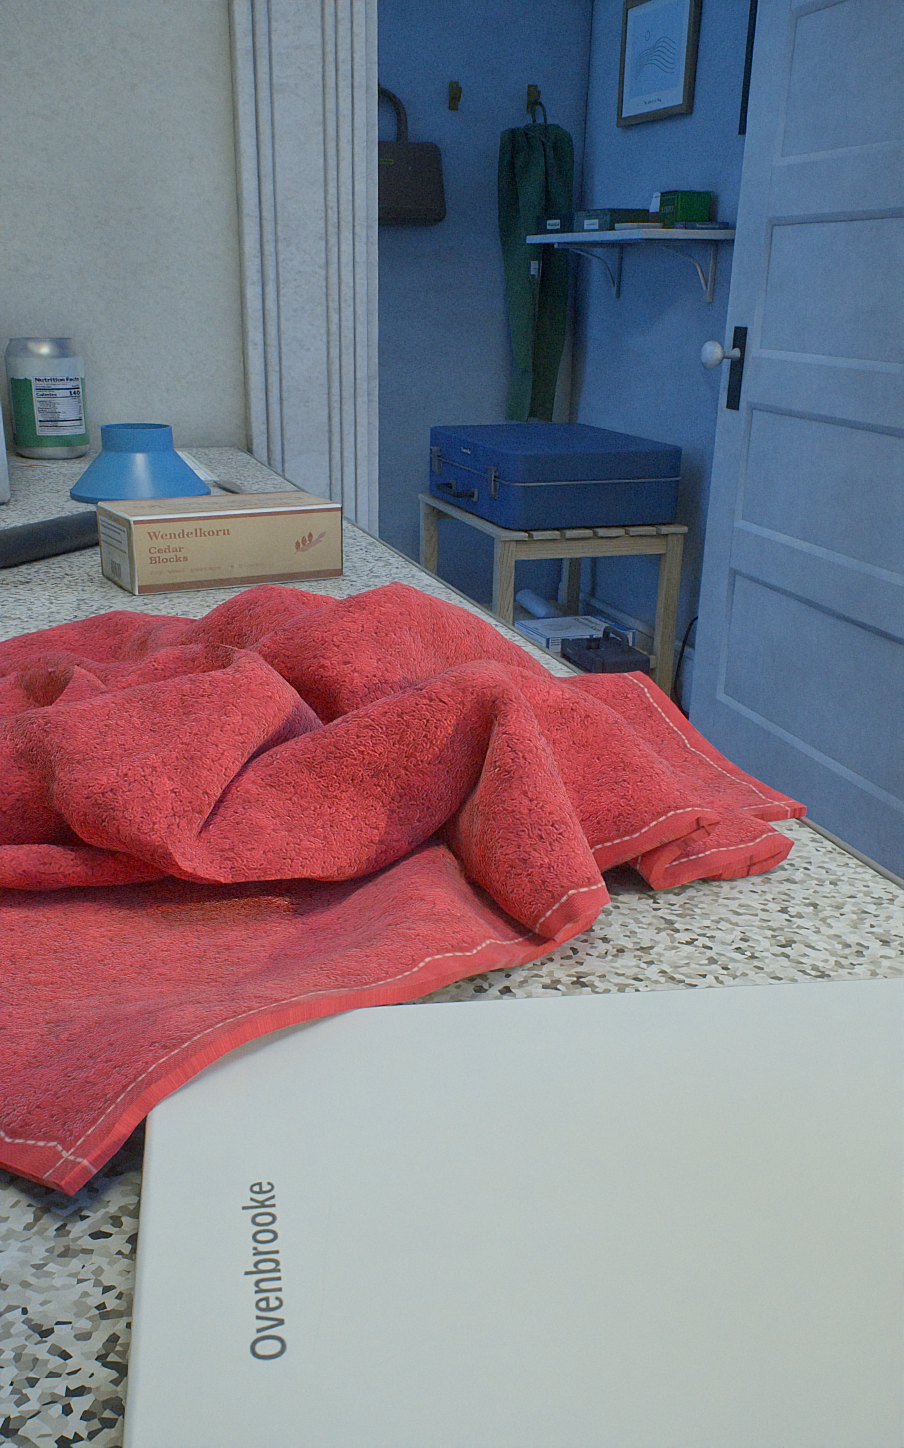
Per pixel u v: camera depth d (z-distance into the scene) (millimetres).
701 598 2818
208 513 787
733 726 2733
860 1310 228
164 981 352
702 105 3035
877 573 2219
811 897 414
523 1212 250
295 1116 277
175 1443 201
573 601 3806
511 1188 256
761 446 2551
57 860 388
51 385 1305
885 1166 264
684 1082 290
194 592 797
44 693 490
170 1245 241
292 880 412
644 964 373
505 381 3780
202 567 795
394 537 3861
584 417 3772
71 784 381
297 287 1402
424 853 404
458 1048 301
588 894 367
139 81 1313
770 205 2440
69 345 1310
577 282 3731
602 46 3464
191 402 1430
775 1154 267
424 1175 259
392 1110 279
